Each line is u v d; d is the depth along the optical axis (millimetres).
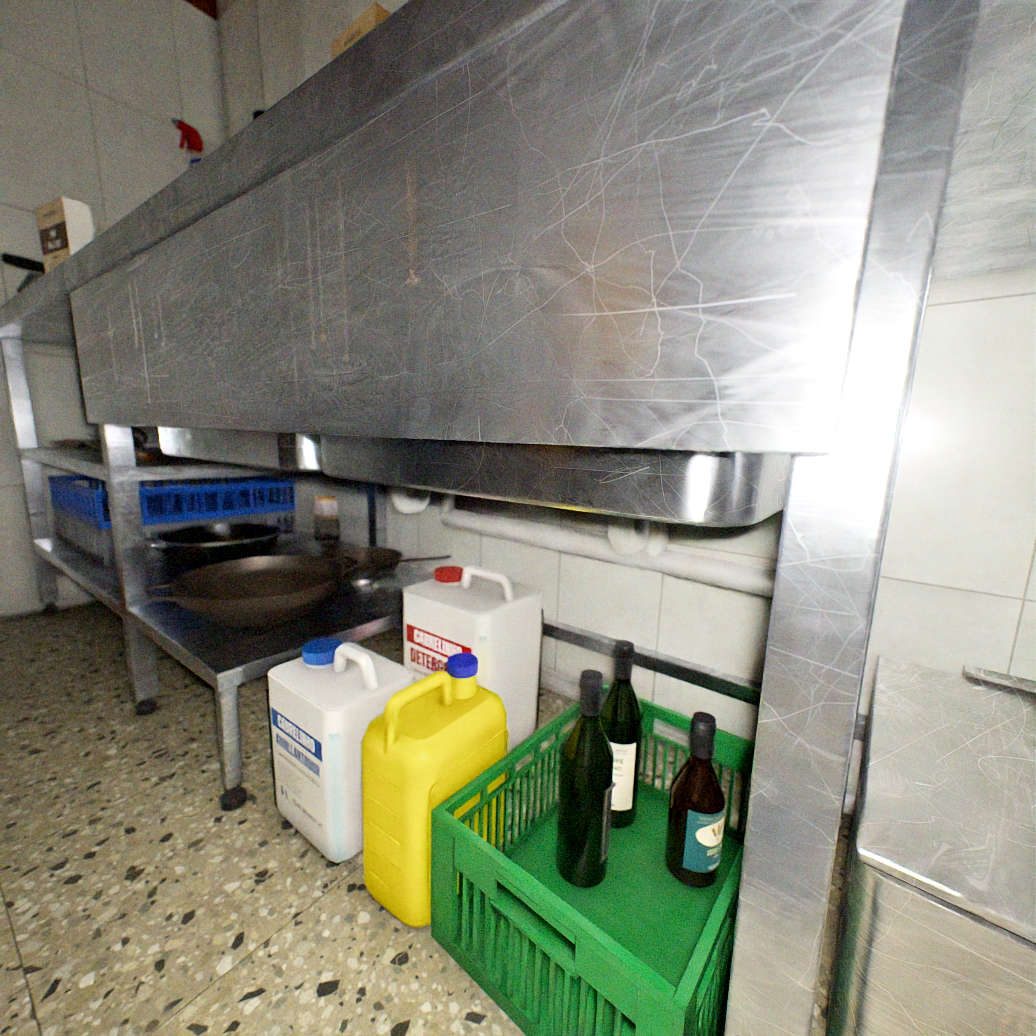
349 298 387
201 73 1749
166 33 1665
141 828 749
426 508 1411
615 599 1066
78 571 1210
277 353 464
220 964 566
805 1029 265
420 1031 508
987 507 691
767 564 871
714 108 215
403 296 349
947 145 192
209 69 1766
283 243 434
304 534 1696
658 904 642
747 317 216
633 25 232
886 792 365
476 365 315
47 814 775
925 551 737
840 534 227
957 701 498
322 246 400
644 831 757
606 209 250
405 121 327
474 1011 526
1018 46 291
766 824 263
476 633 834
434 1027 512
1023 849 321
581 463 364
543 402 287
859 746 820
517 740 955
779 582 245
